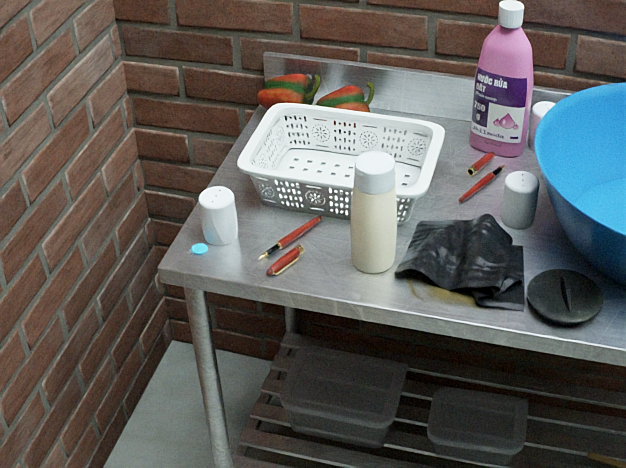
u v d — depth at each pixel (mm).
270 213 1318
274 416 1712
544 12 1346
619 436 1862
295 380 1990
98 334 1729
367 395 1976
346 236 1275
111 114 1632
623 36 1335
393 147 1390
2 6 1233
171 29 1561
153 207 1850
